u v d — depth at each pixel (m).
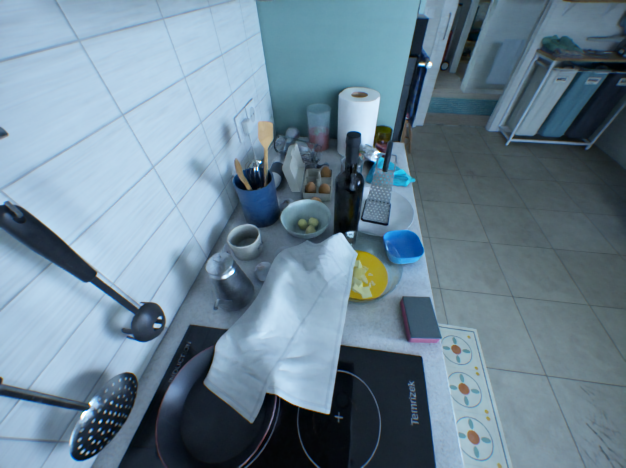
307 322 0.552
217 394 0.468
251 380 0.473
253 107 0.894
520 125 2.748
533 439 1.109
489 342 1.395
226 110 0.729
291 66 0.984
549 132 2.748
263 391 0.452
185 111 0.556
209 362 0.497
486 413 1.172
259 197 0.689
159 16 0.462
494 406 1.191
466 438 1.111
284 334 0.529
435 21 2.471
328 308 0.534
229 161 0.774
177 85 0.524
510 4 3.295
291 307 0.557
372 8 0.828
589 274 1.694
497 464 1.053
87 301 0.379
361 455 0.413
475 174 2.505
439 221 2.052
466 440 1.106
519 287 1.630
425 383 0.484
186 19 0.533
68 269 0.292
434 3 2.379
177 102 0.529
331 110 1.088
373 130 0.998
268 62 0.985
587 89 2.414
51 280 0.329
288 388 0.460
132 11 0.408
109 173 0.395
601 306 1.536
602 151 2.793
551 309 1.525
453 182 2.416
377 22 0.853
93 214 0.376
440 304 1.552
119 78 0.397
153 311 0.416
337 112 1.090
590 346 1.376
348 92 0.957
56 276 0.335
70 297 0.354
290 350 0.509
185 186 0.579
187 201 0.591
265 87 1.014
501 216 2.088
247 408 0.453
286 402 0.464
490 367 1.308
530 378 1.272
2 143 0.272
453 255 1.812
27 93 0.288
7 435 0.299
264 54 0.967
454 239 1.917
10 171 0.280
